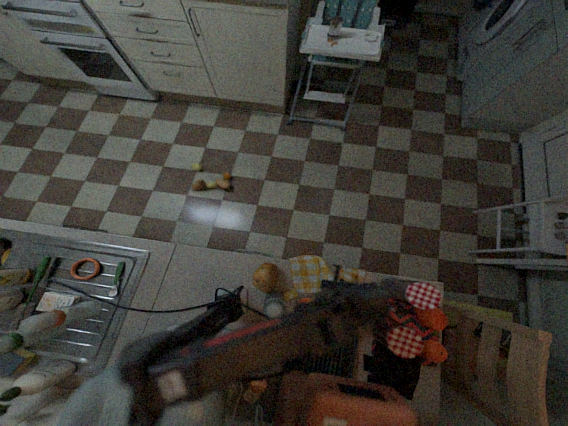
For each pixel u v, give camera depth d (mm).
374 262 1547
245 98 1695
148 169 1731
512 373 600
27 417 474
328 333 248
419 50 2088
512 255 1567
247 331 247
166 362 209
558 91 1407
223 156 1766
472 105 1704
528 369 571
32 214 1625
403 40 2121
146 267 658
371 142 1811
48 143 1788
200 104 1902
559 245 1131
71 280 649
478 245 1585
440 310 569
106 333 607
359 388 355
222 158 1762
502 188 1707
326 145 1800
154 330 612
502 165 1762
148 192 1678
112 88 1790
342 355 559
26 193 1669
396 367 567
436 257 1559
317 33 1124
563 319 1292
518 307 1473
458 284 1510
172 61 1447
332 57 1119
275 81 1491
